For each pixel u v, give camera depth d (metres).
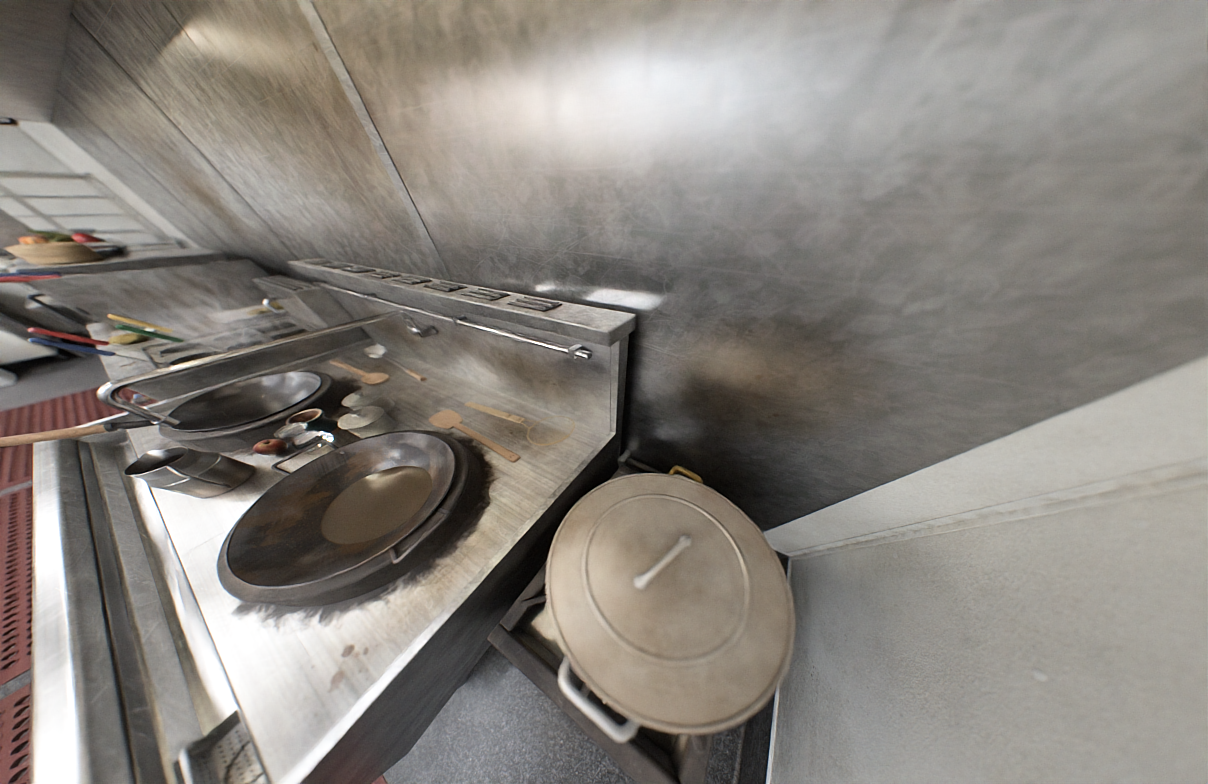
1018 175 0.228
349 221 0.801
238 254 1.759
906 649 0.491
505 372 0.859
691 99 0.288
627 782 0.683
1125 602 0.309
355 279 0.813
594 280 0.522
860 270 0.322
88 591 0.486
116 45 0.729
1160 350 0.258
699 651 0.316
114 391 0.474
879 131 0.246
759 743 0.681
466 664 0.623
